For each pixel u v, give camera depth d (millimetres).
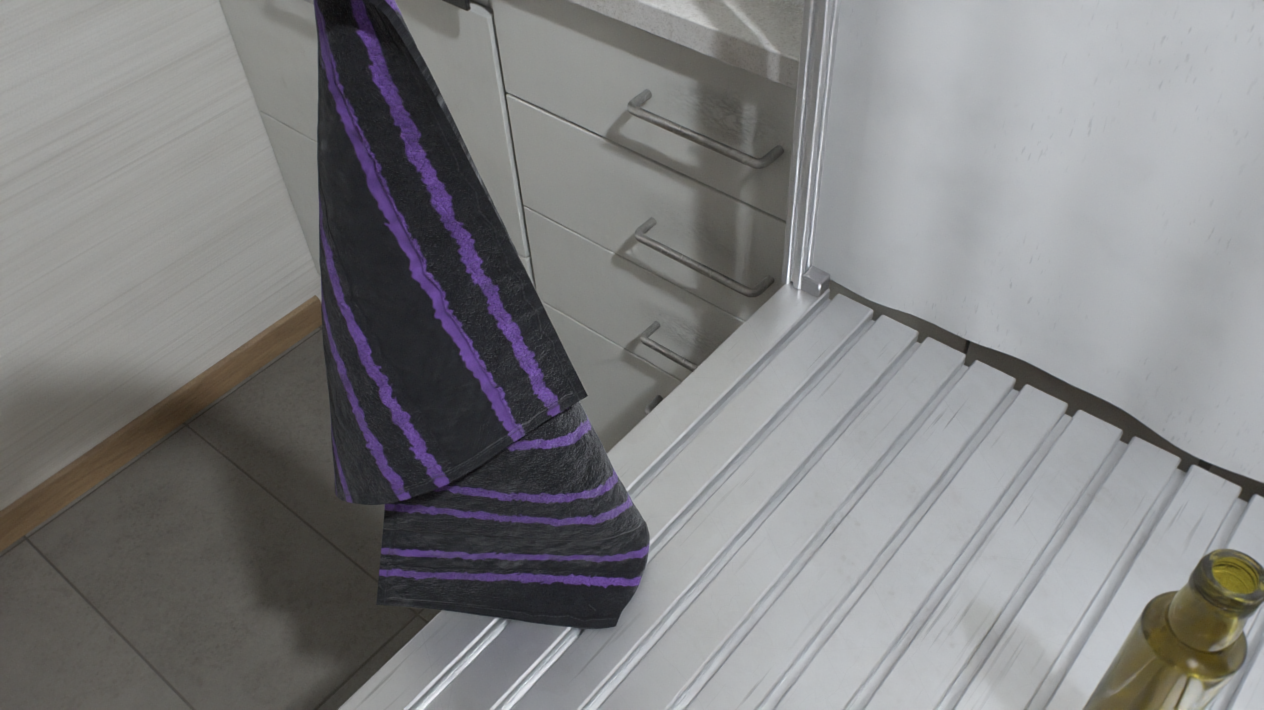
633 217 1205
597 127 1149
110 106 1497
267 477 1759
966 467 812
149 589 1624
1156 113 682
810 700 691
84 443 1724
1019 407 850
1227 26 624
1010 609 743
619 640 726
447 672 720
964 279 863
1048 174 758
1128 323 793
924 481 805
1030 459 824
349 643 1546
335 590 1608
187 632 1571
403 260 502
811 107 813
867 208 876
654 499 805
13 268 1497
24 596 1626
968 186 804
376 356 537
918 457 820
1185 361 772
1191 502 782
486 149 1317
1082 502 800
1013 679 695
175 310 1742
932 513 785
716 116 1018
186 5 1515
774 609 737
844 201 891
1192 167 689
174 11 1505
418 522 671
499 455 624
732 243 1117
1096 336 818
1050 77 709
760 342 911
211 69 1591
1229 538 761
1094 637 713
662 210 1162
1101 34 673
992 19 708
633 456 833
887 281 914
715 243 1136
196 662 1537
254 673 1521
